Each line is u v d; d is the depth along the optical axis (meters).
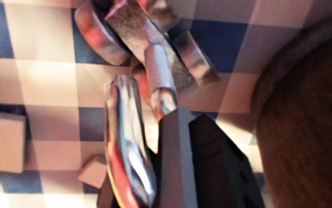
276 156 0.120
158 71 0.099
